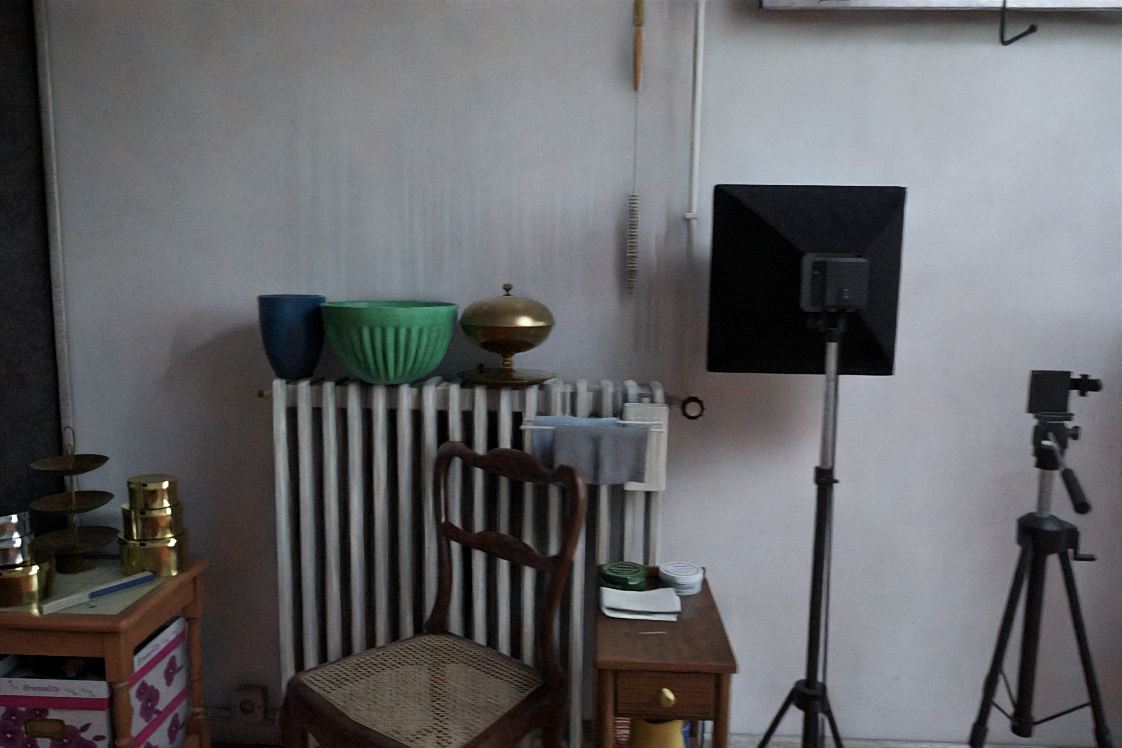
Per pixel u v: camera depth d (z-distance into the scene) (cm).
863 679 206.7
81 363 204.1
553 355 199.0
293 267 198.7
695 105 184.7
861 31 186.2
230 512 207.7
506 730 142.8
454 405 180.7
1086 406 195.3
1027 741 207.0
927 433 197.8
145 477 191.7
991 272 192.1
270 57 192.4
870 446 198.7
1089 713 205.4
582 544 184.5
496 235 195.7
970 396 196.2
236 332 201.4
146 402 204.7
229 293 200.2
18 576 170.7
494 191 194.4
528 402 179.9
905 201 172.0
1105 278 191.2
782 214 163.2
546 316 180.7
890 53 186.6
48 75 194.2
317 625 191.7
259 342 201.5
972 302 193.2
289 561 188.7
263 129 194.6
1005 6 169.9
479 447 181.7
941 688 206.1
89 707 169.5
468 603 208.3
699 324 196.5
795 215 162.9
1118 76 185.3
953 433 197.5
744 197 167.7
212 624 211.9
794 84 188.4
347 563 198.3
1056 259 191.1
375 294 198.8
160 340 202.5
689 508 202.6
